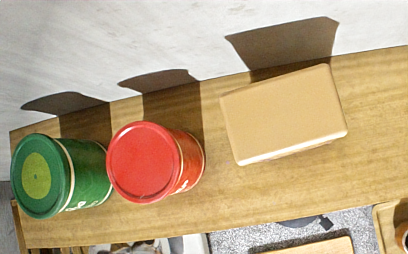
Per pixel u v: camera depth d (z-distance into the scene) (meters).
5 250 1.223
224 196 0.451
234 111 0.290
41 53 0.241
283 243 0.892
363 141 0.454
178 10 0.245
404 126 0.455
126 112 0.456
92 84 0.363
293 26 0.329
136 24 0.249
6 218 1.291
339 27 0.353
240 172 0.452
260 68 0.458
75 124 0.455
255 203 0.450
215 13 0.266
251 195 0.451
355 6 0.304
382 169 0.452
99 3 0.201
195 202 0.450
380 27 0.373
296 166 0.452
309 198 0.450
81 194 0.370
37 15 0.183
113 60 0.310
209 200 0.450
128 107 0.456
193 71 0.410
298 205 0.450
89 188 0.384
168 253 0.764
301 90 0.291
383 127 0.455
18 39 0.202
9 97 0.311
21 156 0.329
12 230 1.316
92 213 0.449
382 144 0.454
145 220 0.449
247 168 0.452
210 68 0.413
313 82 0.291
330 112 0.290
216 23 0.286
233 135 0.289
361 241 0.892
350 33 0.378
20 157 0.329
